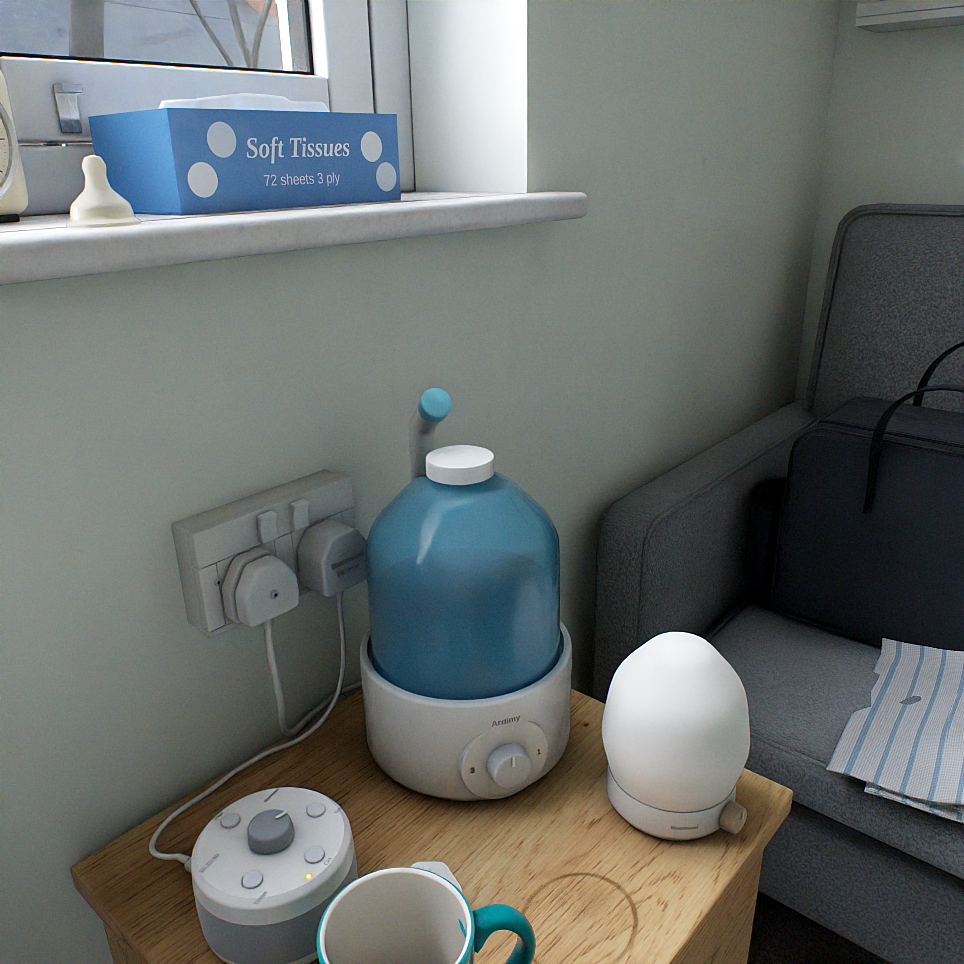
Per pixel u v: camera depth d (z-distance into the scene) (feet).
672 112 3.228
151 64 2.254
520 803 2.052
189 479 1.979
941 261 3.780
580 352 3.120
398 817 2.016
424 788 2.028
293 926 1.565
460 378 2.637
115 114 1.952
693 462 3.643
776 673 3.153
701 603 3.571
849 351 4.123
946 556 3.045
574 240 2.931
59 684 1.844
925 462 2.999
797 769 2.829
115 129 1.971
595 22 2.744
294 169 2.096
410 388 2.477
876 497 3.147
